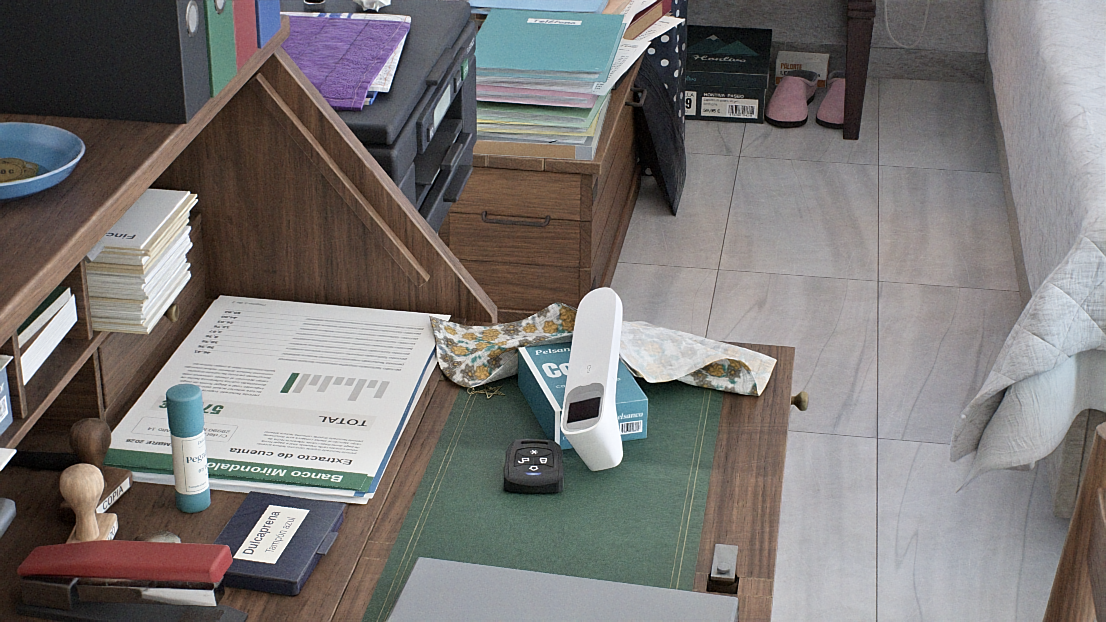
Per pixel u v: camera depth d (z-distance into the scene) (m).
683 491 1.401
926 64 4.560
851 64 4.124
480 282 3.287
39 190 1.205
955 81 4.567
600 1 3.463
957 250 3.669
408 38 1.893
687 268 3.581
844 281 3.535
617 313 1.456
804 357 3.254
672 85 3.902
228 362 1.557
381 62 1.777
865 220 3.798
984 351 3.282
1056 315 2.454
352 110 1.702
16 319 1.088
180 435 1.338
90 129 1.335
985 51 4.536
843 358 3.253
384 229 1.620
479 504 1.381
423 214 1.797
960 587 2.631
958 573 2.662
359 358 1.565
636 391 1.467
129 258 1.410
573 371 1.440
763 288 3.504
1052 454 2.718
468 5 2.004
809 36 4.586
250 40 1.478
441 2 2.005
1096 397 2.557
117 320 1.435
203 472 1.358
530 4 3.446
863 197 3.906
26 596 1.247
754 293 3.484
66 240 1.161
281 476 1.394
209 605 1.223
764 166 4.058
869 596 2.609
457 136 1.942
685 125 4.280
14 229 1.175
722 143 4.180
